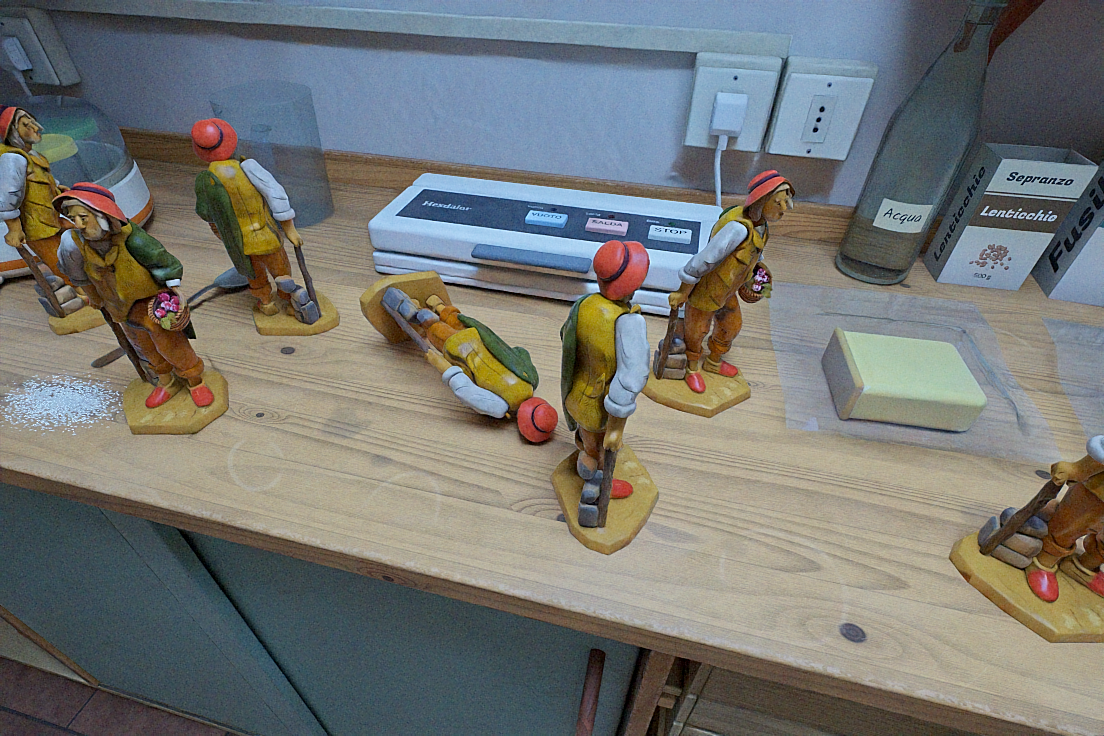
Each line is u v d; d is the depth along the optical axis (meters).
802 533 0.376
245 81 0.777
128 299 0.384
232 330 0.541
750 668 0.326
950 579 0.352
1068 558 0.345
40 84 0.863
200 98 0.811
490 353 0.444
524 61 0.672
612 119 0.689
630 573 0.351
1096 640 0.321
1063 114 0.577
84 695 1.086
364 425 0.446
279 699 0.773
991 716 0.295
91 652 0.875
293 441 0.432
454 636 0.542
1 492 0.532
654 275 0.537
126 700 1.080
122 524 0.509
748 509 0.390
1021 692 0.301
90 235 0.343
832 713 0.397
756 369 0.508
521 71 0.680
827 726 0.411
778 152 0.628
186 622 0.650
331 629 0.613
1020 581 0.342
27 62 0.787
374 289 0.466
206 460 0.416
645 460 0.423
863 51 0.585
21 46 0.778
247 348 0.520
